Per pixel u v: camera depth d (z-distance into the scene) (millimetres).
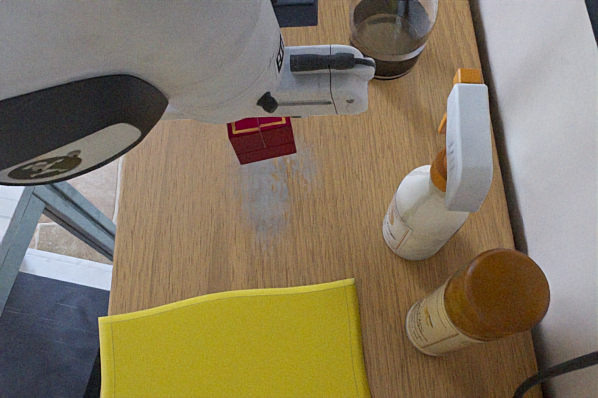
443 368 498
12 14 179
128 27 186
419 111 597
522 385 359
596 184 420
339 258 537
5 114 205
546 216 506
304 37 635
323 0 655
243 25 230
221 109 301
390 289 525
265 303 520
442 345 432
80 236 784
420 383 493
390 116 595
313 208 556
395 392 490
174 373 497
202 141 586
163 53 209
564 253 474
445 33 636
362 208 556
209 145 584
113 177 1465
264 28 273
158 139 587
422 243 473
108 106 216
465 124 350
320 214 554
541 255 519
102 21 180
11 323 1077
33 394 1027
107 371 498
